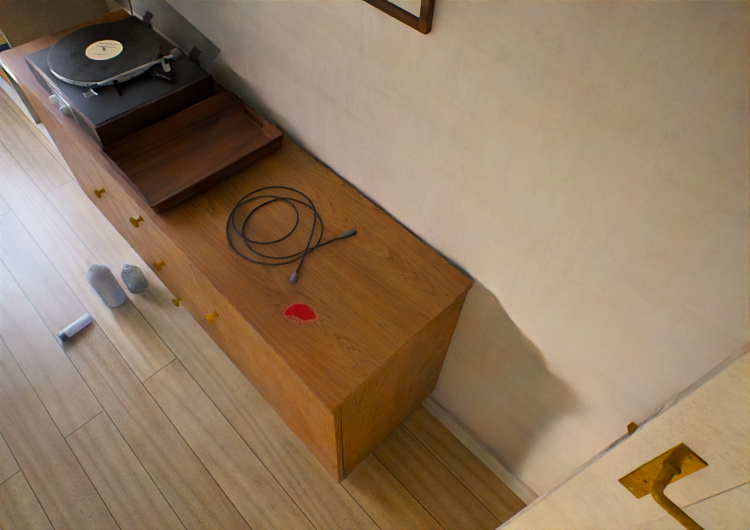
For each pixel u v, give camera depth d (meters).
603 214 0.825
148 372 1.907
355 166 1.300
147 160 1.363
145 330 2.009
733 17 0.555
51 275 2.147
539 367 1.202
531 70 0.773
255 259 1.189
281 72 1.307
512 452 1.566
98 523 1.605
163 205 1.243
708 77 0.605
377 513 1.649
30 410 1.808
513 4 0.734
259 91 1.453
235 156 1.383
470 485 1.709
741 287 0.722
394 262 1.197
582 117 0.755
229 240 1.215
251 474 1.706
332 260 1.195
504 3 0.744
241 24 1.319
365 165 1.263
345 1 0.986
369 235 1.243
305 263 1.187
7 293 2.088
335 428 1.112
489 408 1.513
